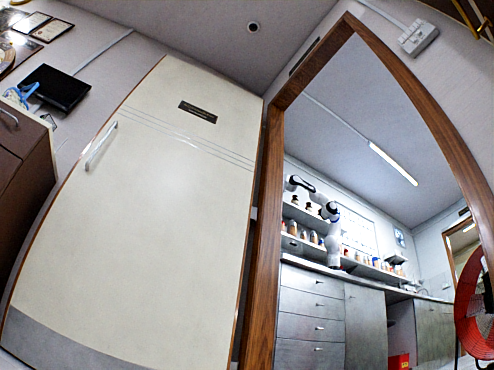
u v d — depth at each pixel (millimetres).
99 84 1471
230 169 1384
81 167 967
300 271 1383
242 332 955
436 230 3432
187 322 829
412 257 3473
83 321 646
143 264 884
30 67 1192
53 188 985
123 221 941
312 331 1185
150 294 830
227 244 1111
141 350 688
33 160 698
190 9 1865
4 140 591
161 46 2090
